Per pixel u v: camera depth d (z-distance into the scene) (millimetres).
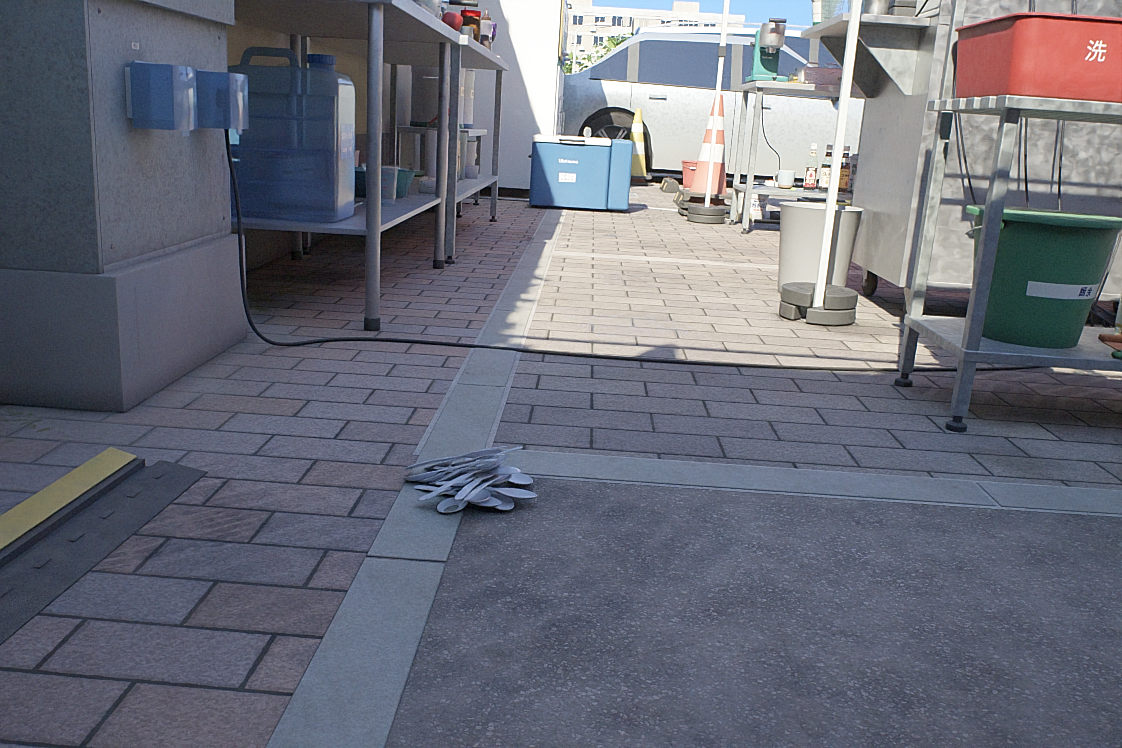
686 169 8770
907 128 2781
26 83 1469
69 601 996
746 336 2512
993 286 1827
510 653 952
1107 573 1211
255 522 1216
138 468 1355
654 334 2469
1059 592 1151
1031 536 1316
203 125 1917
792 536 1272
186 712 827
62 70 1462
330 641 949
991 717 888
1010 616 1085
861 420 1819
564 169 5759
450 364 2049
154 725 806
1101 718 895
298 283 2886
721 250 4311
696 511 1337
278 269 3113
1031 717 891
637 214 5840
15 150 1498
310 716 829
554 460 1497
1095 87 1615
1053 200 2688
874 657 983
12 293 1554
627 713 865
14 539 1091
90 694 842
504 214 5348
